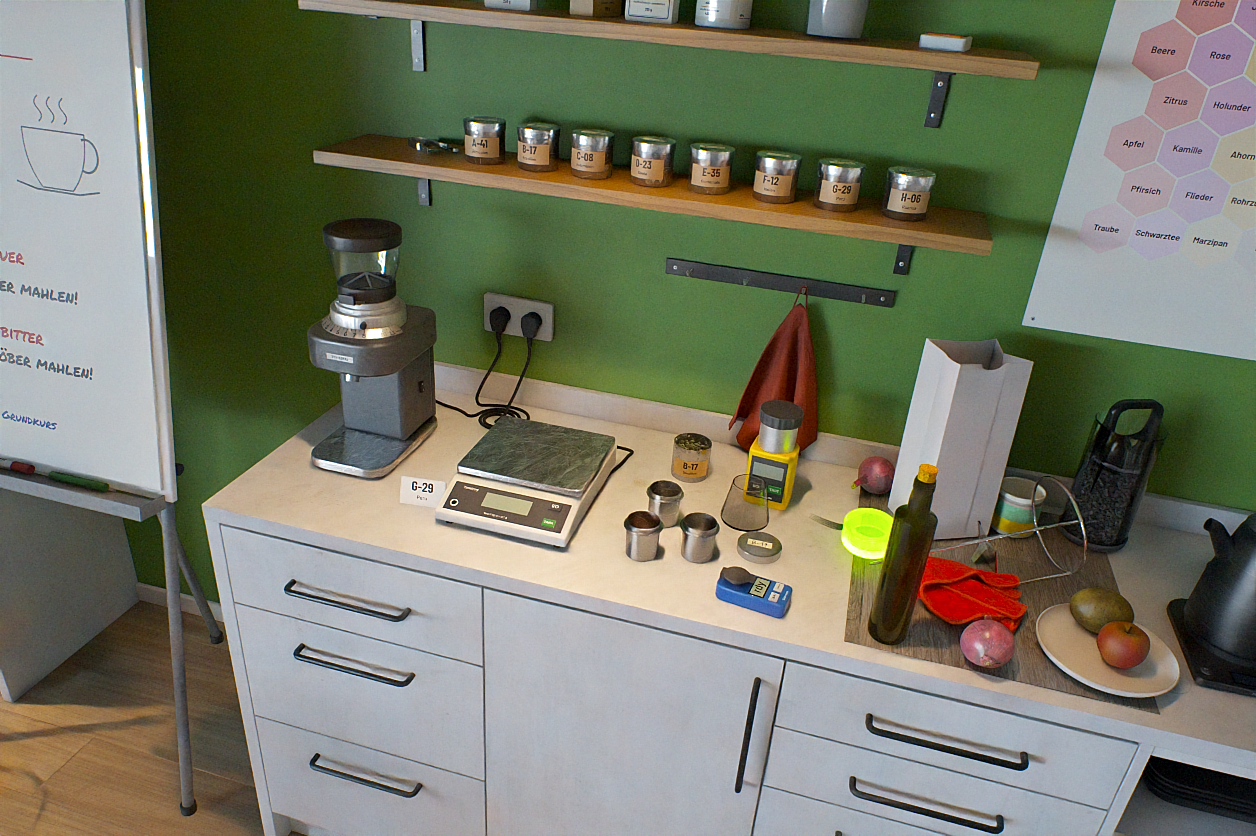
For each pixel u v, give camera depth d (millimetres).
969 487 1569
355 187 1878
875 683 1334
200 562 2534
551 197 1770
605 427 1913
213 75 1854
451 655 1555
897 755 1383
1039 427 1706
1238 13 1339
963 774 1365
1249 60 1361
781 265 1704
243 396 2217
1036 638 1388
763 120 1598
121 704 2310
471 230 1849
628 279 1802
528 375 1965
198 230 2035
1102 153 1469
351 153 1638
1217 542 1332
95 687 2355
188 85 1879
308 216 1940
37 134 1568
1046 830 1368
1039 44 1432
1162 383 1610
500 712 1585
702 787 1530
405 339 1625
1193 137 1425
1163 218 1486
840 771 1429
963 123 1512
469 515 1529
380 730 1698
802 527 1623
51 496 1734
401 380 1686
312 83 1801
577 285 1838
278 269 2022
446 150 1716
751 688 1403
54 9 1487
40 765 2129
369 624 1577
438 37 1691
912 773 1390
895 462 1797
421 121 1774
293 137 1866
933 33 1349
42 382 1733
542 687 1529
